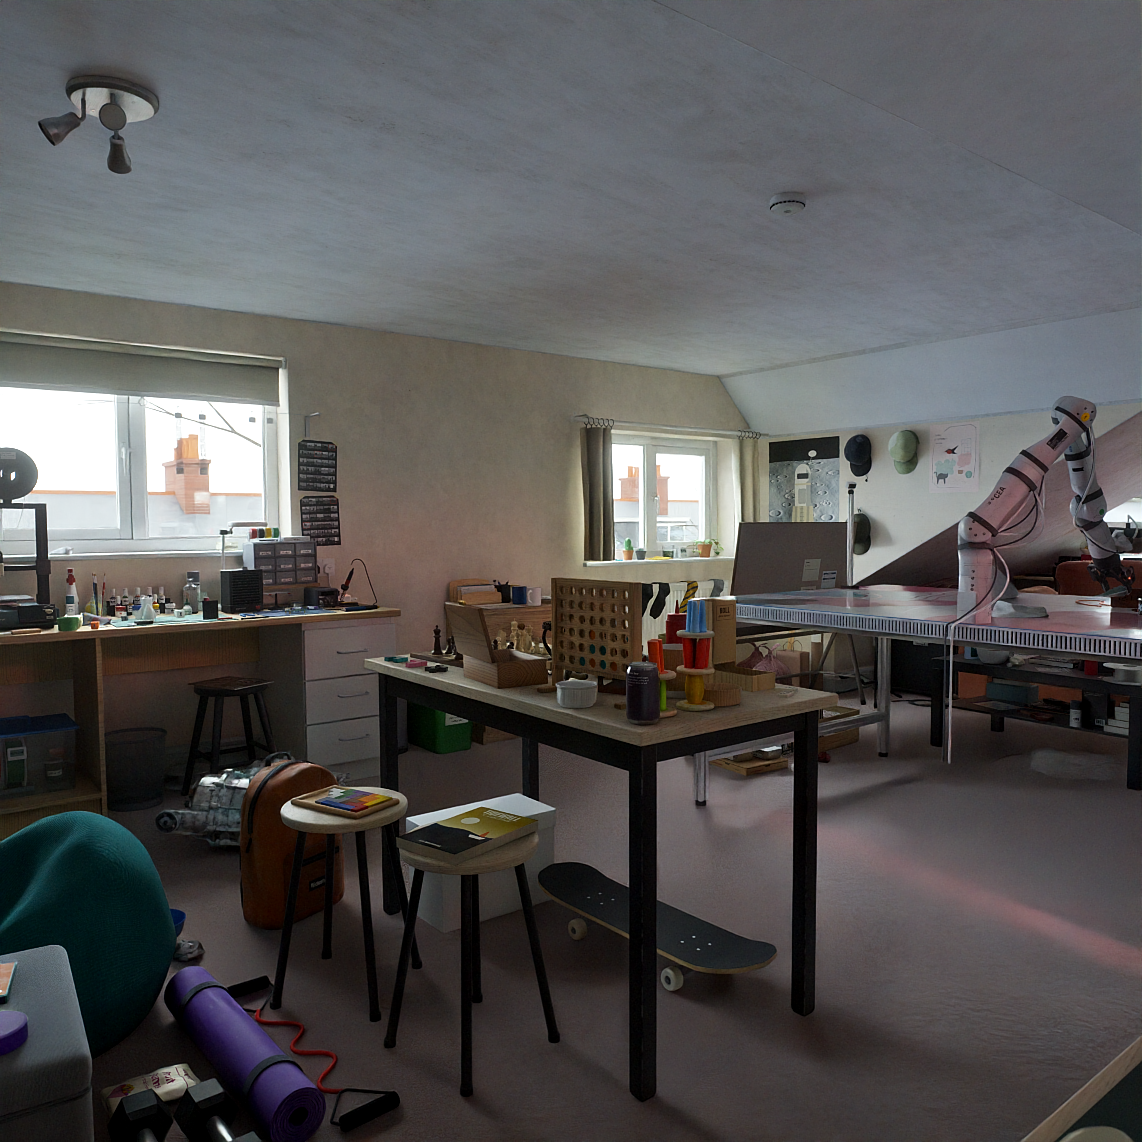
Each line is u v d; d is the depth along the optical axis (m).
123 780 3.985
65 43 1.856
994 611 2.972
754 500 6.187
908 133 2.327
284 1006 2.140
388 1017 2.093
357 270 3.570
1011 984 2.218
